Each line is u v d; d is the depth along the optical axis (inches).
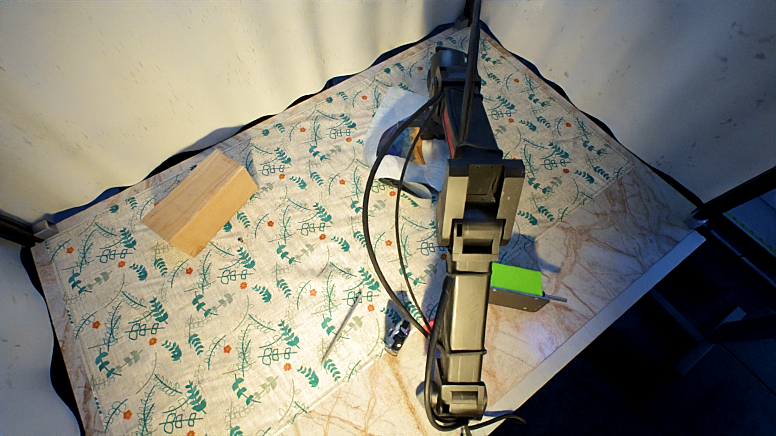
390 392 24.04
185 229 25.49
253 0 25.16
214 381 24.26
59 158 26.21
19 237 27.32
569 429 53.73
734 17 22.21
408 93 35.39
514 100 35.17
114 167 28.53
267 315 26.15
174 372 24.49
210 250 28.31
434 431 23.08
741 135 25.59
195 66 26.19
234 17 25.23
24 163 24.65
